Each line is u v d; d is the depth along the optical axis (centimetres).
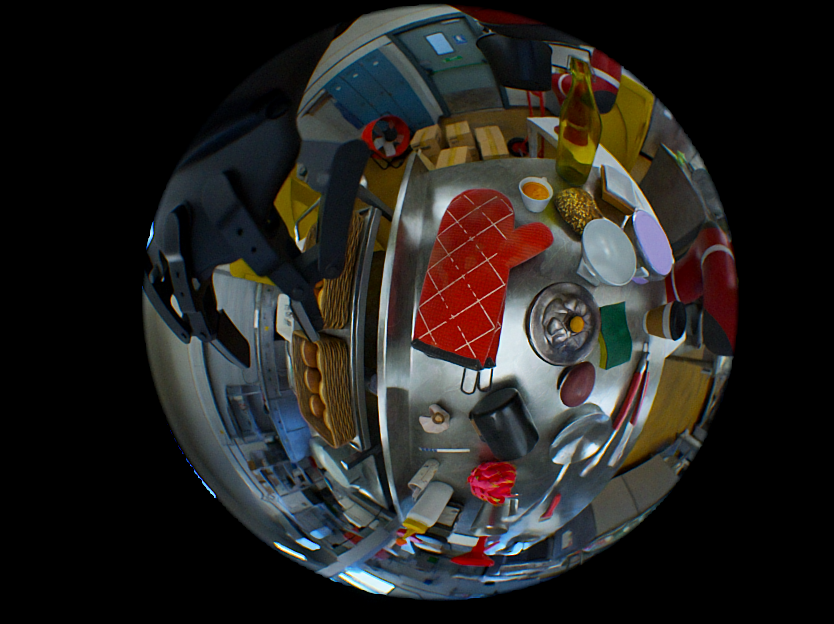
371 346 60.1
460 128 84.9
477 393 27.1
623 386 15.3
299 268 5.6
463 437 26.5
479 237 25.6
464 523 18.9
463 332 25.0
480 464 23.9
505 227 24.3
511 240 23.8
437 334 26.4
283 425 115.9
